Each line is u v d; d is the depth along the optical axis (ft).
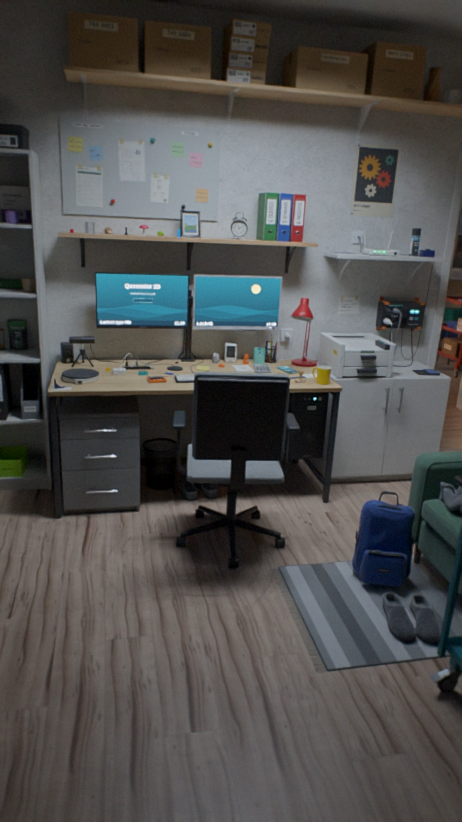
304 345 12.365
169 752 6.096
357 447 12.231
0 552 9.460
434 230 12.627
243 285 11.653
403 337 13.285
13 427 12.050
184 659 7.379
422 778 5.946
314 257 12.278
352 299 12.739
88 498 10.636
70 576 8.931
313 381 11.132
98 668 7.167
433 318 13.287
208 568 9.304
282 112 11.249
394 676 7.269
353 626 8.102
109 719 6.456
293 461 13.573
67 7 10.016
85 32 9.439
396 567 8.728
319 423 11.258
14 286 10.950
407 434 12.380
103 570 9.120
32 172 9.789
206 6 10.351
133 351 12.130
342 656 7.533
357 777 5.922
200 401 8.407
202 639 7.742
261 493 11.921
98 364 11.600
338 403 10.966
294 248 11.679
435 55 11.488
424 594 8.881
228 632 7.895
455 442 15.269
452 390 20.112
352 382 11.729
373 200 12.147
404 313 12.676
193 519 10.775
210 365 11.945
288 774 5.918
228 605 8.443
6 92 10.228
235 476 8.834
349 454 12.246
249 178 11.510
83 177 10.858
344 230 12.226
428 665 7.478
